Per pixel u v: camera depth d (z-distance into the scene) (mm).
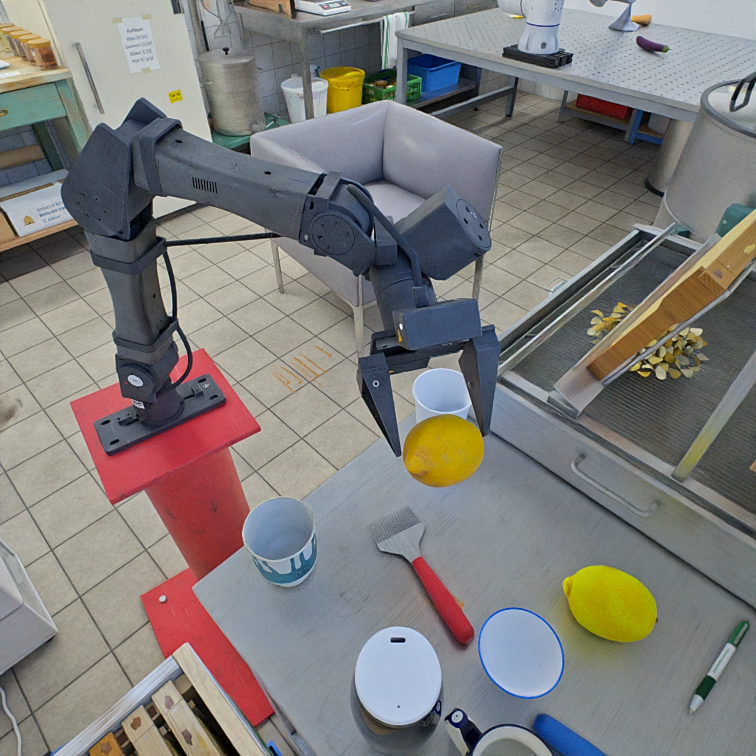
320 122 2095
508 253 2741
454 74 4054
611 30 3078
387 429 506
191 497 873
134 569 1524
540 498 716
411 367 556
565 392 675
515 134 3916
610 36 2975
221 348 2209
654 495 629
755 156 1123
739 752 513
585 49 2773
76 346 2217
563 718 533
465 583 632
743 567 589
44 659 1353
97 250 577
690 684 555
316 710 538
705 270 516
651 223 2967
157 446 784
